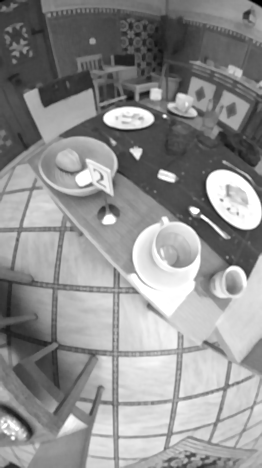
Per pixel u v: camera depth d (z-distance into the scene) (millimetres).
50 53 706
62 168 393
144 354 874
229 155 453
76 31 568
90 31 637
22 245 1141
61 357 856
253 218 348
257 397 595
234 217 352
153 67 1611
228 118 1488
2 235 1175
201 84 1328
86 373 613
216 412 620
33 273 1063
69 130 496
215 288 272
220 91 1226
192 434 540
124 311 979
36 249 1128
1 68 514
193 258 255
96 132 486
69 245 1137
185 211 367
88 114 924
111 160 375
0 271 685
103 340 911
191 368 817
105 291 1026
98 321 956
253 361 402
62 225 1194
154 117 527
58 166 395
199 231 349
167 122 513
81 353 875
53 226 1193
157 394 753
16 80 759
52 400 413
